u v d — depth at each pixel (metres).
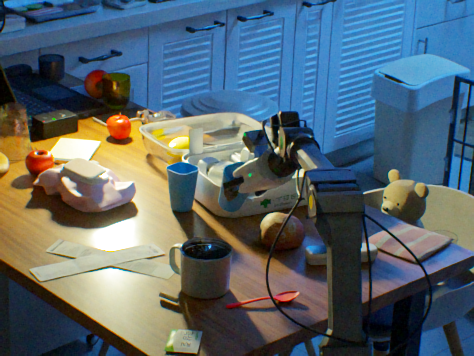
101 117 3.384
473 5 5.431
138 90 4.188
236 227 2.798
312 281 2.573
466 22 5.434
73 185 2.849
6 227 2.748
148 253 2.654
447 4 5.298
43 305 3.527
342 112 4.980
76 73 3.983
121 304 2.450
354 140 5.087
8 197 2.896
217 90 4.145
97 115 3.424
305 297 2.508
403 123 4.809
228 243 2.721
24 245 2.670
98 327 2.383
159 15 4.125
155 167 3.100
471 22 5.460
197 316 2.418
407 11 5.072
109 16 4.005
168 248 2.686
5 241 2.684
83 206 2.830
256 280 2.567
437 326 2.995
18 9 3.996
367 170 5.122
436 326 2.990
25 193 2.921
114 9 4.084
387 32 5.027
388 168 4.942
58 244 2.675
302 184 2.151
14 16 3.825
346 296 2.054
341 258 2.050
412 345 2.795
